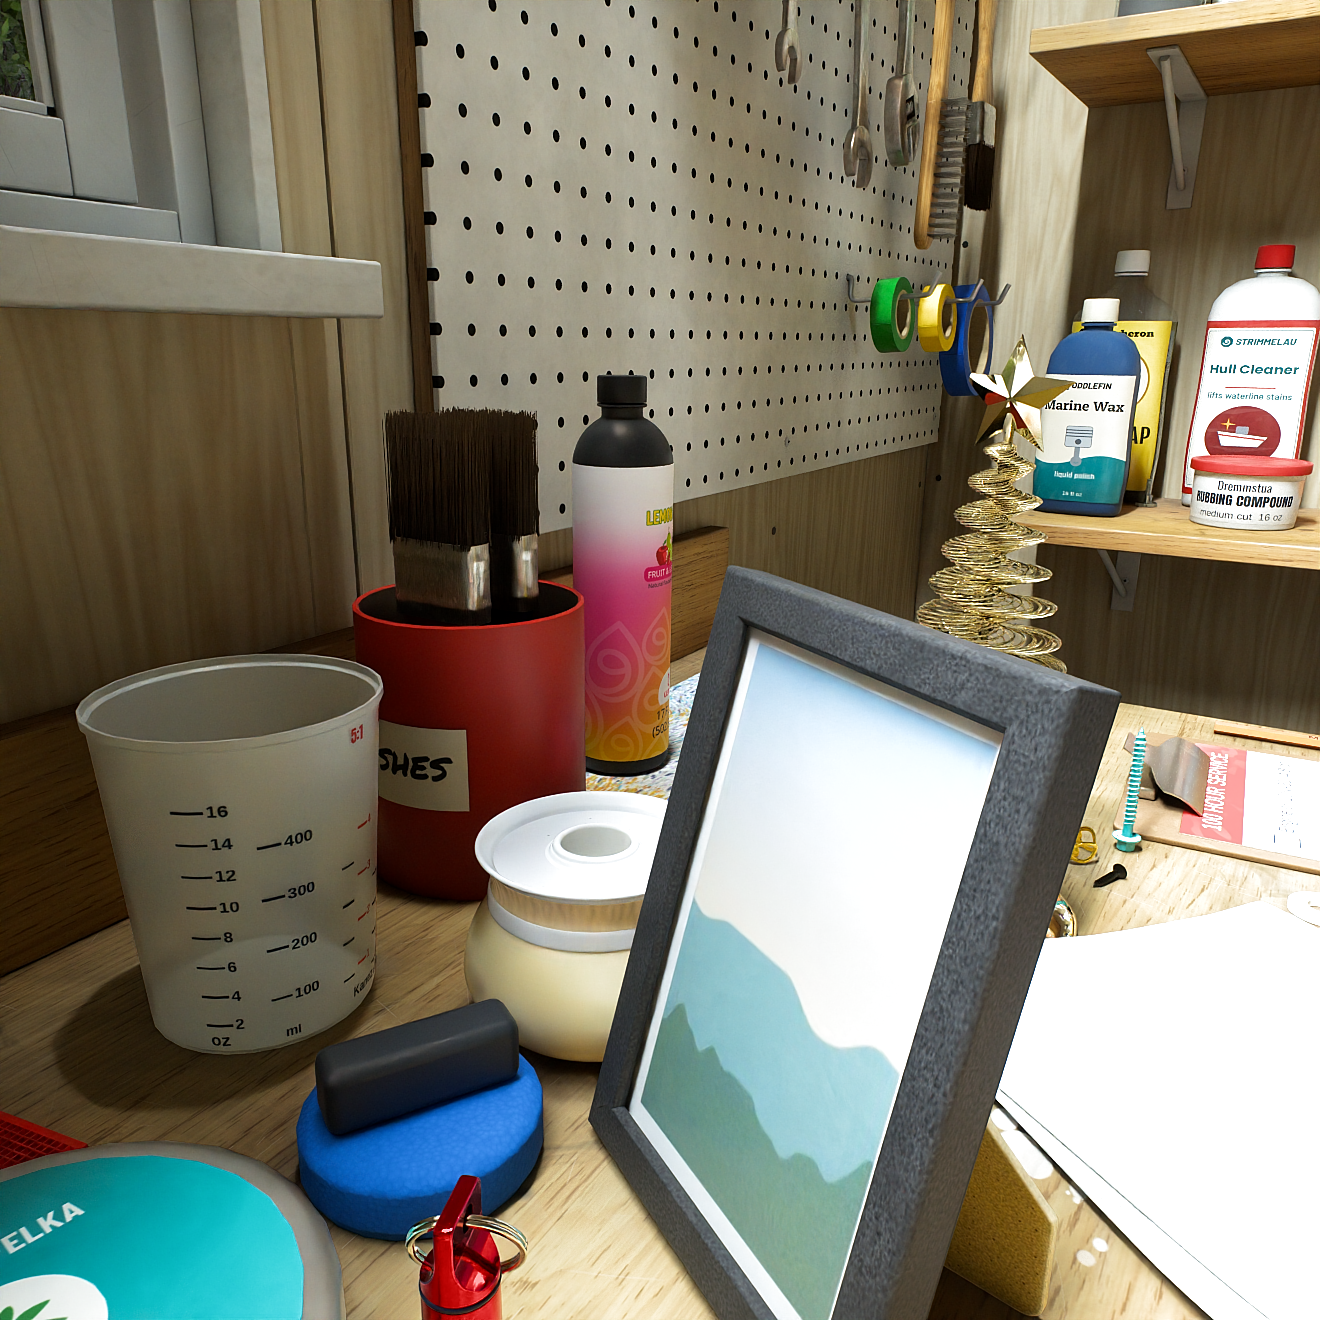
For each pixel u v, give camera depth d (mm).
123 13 457
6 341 391
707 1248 269
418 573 454
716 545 837
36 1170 245
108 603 438
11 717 413
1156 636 1227
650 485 547
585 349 646
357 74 504
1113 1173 309
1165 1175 309
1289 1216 296
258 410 485
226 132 467
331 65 491
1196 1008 387
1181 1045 366
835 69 877
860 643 249
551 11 575
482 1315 192
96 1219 231
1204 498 1000
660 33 662
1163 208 1126
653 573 561
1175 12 865
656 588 565
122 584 442
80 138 437
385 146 524
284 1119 333
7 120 414
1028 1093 341
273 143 472
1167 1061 358
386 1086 298
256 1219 231
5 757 393
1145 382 1103
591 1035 339
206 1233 228
